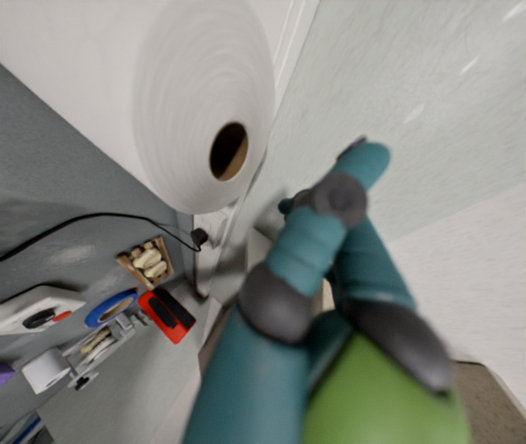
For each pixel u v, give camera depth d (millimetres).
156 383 527
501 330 129
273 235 231
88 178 178
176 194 64
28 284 196
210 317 675
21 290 193
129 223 269
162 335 625
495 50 69
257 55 54
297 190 166
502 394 136
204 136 57
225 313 706
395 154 107
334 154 127
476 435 134
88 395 455
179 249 515
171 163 52
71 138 146
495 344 138
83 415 429
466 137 86
